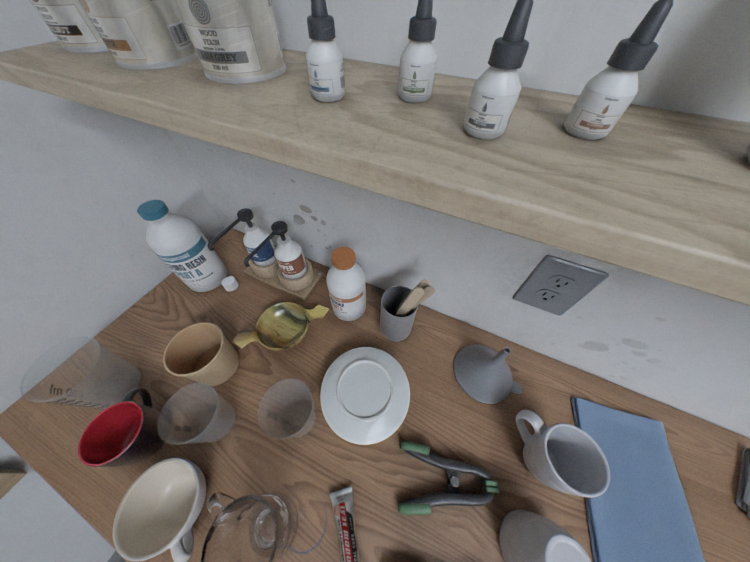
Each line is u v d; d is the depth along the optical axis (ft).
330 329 1.935
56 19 0.965
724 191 0.508
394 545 1.252
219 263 2.103
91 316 1.910
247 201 2.138
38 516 2.055
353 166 0.587
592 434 1.513
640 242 0.437
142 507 1.256
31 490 1.950
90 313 1.898
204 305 2.048
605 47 0.734
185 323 1.951
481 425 1.565
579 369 1.777
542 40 0.777
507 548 1.187
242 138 0.680
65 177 1.547
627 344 1.457
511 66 0.519
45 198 1.504
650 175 0.540
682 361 1.376
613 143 0.624
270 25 0.809
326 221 1.864
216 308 2.032
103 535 1.261
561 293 1.387
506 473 1.425
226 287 2.087
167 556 1.221
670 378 1.496
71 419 1.559
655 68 0.721
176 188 2.136
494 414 1.602
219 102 0.748
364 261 2.013
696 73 0.697
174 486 1.356
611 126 0.601
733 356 1.229
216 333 1.701
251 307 2.042
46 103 1.389
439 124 0.676
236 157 1.797
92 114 1.557
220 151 1.828
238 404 1.619
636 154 0.593
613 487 1.371
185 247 1.770
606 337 1.488
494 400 1.620
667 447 1.478
